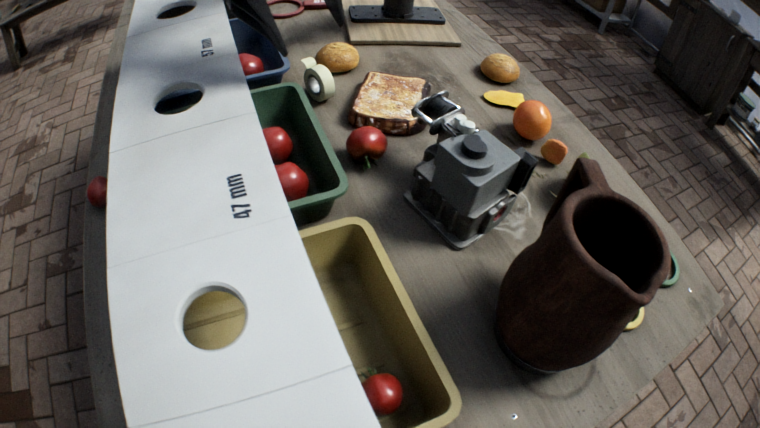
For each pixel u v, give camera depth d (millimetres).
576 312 302
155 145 339
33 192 1419
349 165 557
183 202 304
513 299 361
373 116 586
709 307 471
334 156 479
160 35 466
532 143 633
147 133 348
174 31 473
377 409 337
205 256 278
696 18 2185
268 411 219
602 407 380
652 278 274
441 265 476
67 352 1048
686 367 1261
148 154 332
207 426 206
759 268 1622
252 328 250
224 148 345
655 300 472
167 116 365
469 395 383
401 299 377
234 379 228
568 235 293
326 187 498
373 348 403
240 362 235
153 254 272
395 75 658
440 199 485
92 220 452
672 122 2333
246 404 219
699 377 1234
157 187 310
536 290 332
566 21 3064
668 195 1856
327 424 219
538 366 372
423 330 360
